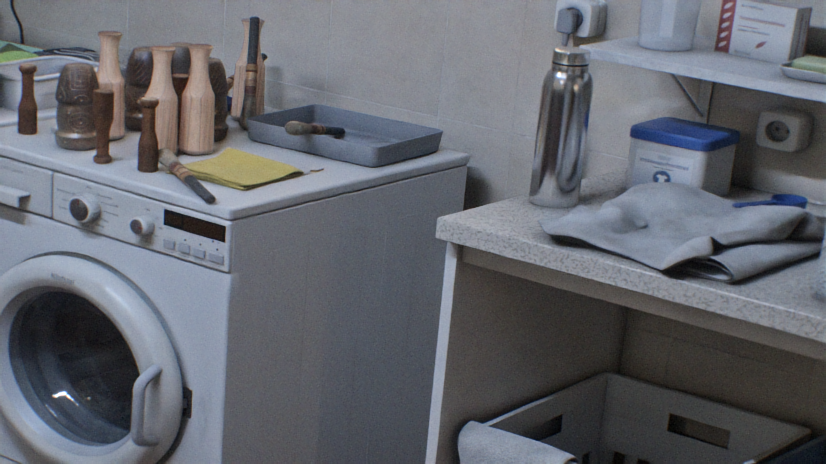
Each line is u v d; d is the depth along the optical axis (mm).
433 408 2834
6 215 3098
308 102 3481
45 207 3024
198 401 2929
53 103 3339
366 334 3120
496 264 2700
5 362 3158
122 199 2905
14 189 3055
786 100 2875
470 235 2661
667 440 3110
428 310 3234
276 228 2858
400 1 3284
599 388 3136
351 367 3117
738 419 3019
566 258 2568
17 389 3163
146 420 2943
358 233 3015
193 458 2972
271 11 3477
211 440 2934
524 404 3005
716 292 2434
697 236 2628
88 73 3000
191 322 2889
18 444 3246
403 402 3267
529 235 2629
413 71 3308
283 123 3246
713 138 2803
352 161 3057
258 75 3275
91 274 2953
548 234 2639
